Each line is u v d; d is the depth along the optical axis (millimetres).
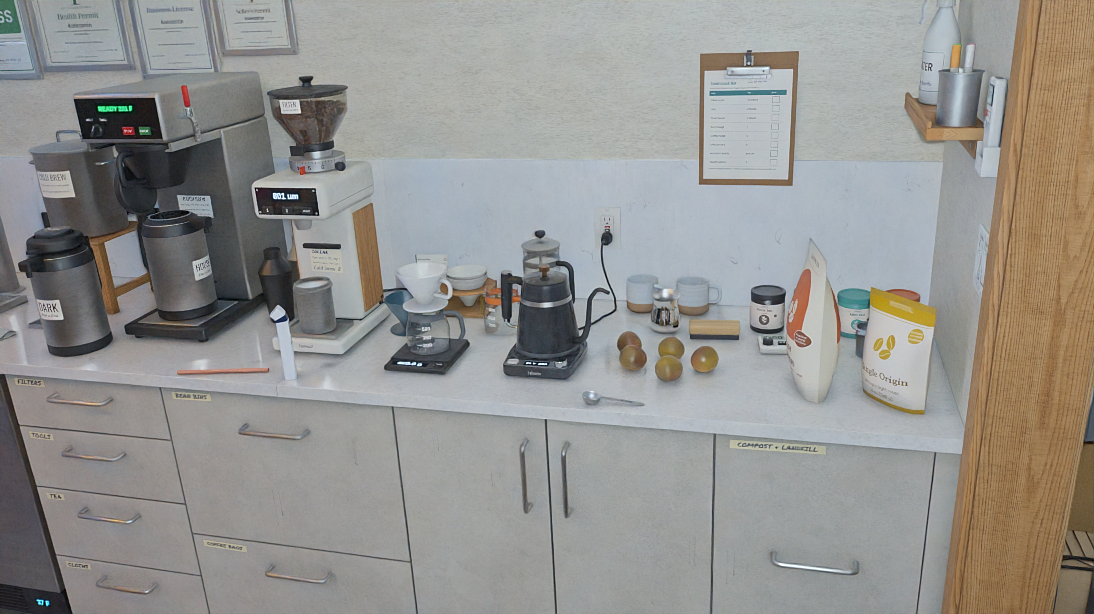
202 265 2299
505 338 2202
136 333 2303
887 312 1748
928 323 1675
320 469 2086
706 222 2283
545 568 2015
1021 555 1578
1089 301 1402
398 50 2351
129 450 2225
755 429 1739
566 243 2404
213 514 2226
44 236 2150
